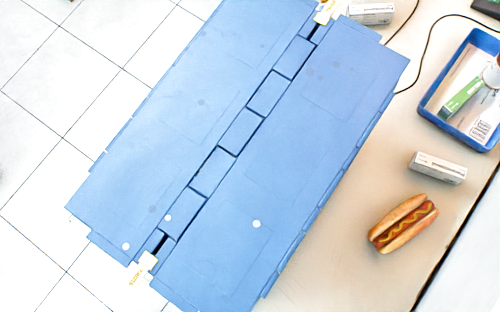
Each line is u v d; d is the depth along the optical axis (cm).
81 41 226.7
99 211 79.2
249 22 88.6
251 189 78.5
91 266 192.2
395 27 114.6
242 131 81.9
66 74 221.6
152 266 75.3
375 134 106.4
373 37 85.7
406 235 94.8
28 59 225.8
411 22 114.7
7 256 196.1
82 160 207.2
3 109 218.2
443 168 97.7
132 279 75.0
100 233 78.0
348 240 99.5
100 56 223.3
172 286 74.5
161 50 221.8
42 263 194.1
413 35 113.6
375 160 104.5
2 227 200.3
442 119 105.5
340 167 78.5
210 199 78.5
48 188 204.3
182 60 87.2
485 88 107.5
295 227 75.9
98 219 78.8
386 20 113.6
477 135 104.2
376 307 94.9
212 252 75.6
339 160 78.9
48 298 189.5
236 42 87.5
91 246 194.8
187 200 78.7
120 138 83.2
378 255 98.1
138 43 224.0
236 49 87.0
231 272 74.4
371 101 81.8
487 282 66.9
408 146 105.0
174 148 81.8
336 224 100.7
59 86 219.8
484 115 105.5
